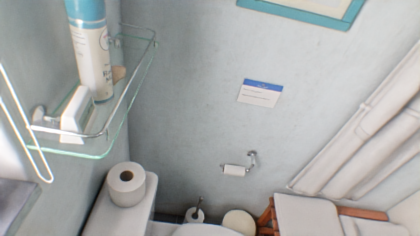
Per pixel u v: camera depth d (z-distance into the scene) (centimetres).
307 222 122.1
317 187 116.1
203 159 120.1
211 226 114.8
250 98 91.9
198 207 134.4
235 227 134.5
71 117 35.5
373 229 127.8
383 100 77.0
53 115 41.1
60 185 54.0
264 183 131.9
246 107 95.8
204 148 114.3
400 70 76.6
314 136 105.0
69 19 36.0
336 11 68.8
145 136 110.7
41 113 40.3
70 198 60.5
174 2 70.1
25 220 43.2
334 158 103.3
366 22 71.0
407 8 67.8
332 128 101.2
